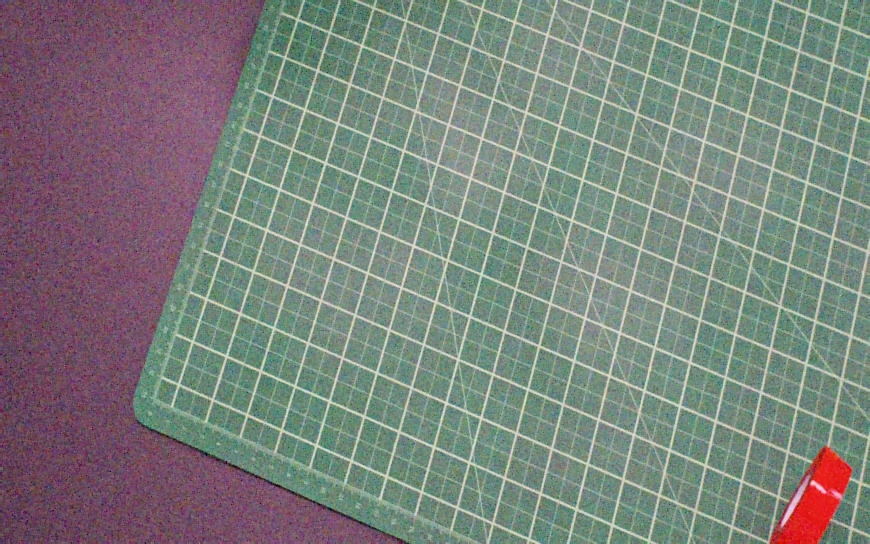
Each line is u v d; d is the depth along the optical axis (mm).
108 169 969
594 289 944
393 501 908
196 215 958
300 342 935
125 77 986
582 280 946
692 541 901
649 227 955
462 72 984
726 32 992
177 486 913
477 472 913
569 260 949
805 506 838
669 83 982
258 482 914
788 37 991
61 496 911
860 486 910
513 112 977
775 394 926
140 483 914
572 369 930
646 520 905
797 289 944
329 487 910
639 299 942
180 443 920
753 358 932
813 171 965
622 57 987
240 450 916
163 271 950
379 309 941
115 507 910
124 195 964
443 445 917
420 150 969
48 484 913
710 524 904
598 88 981
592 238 953
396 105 978
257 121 975
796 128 973
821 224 956
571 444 917
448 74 984
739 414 922
